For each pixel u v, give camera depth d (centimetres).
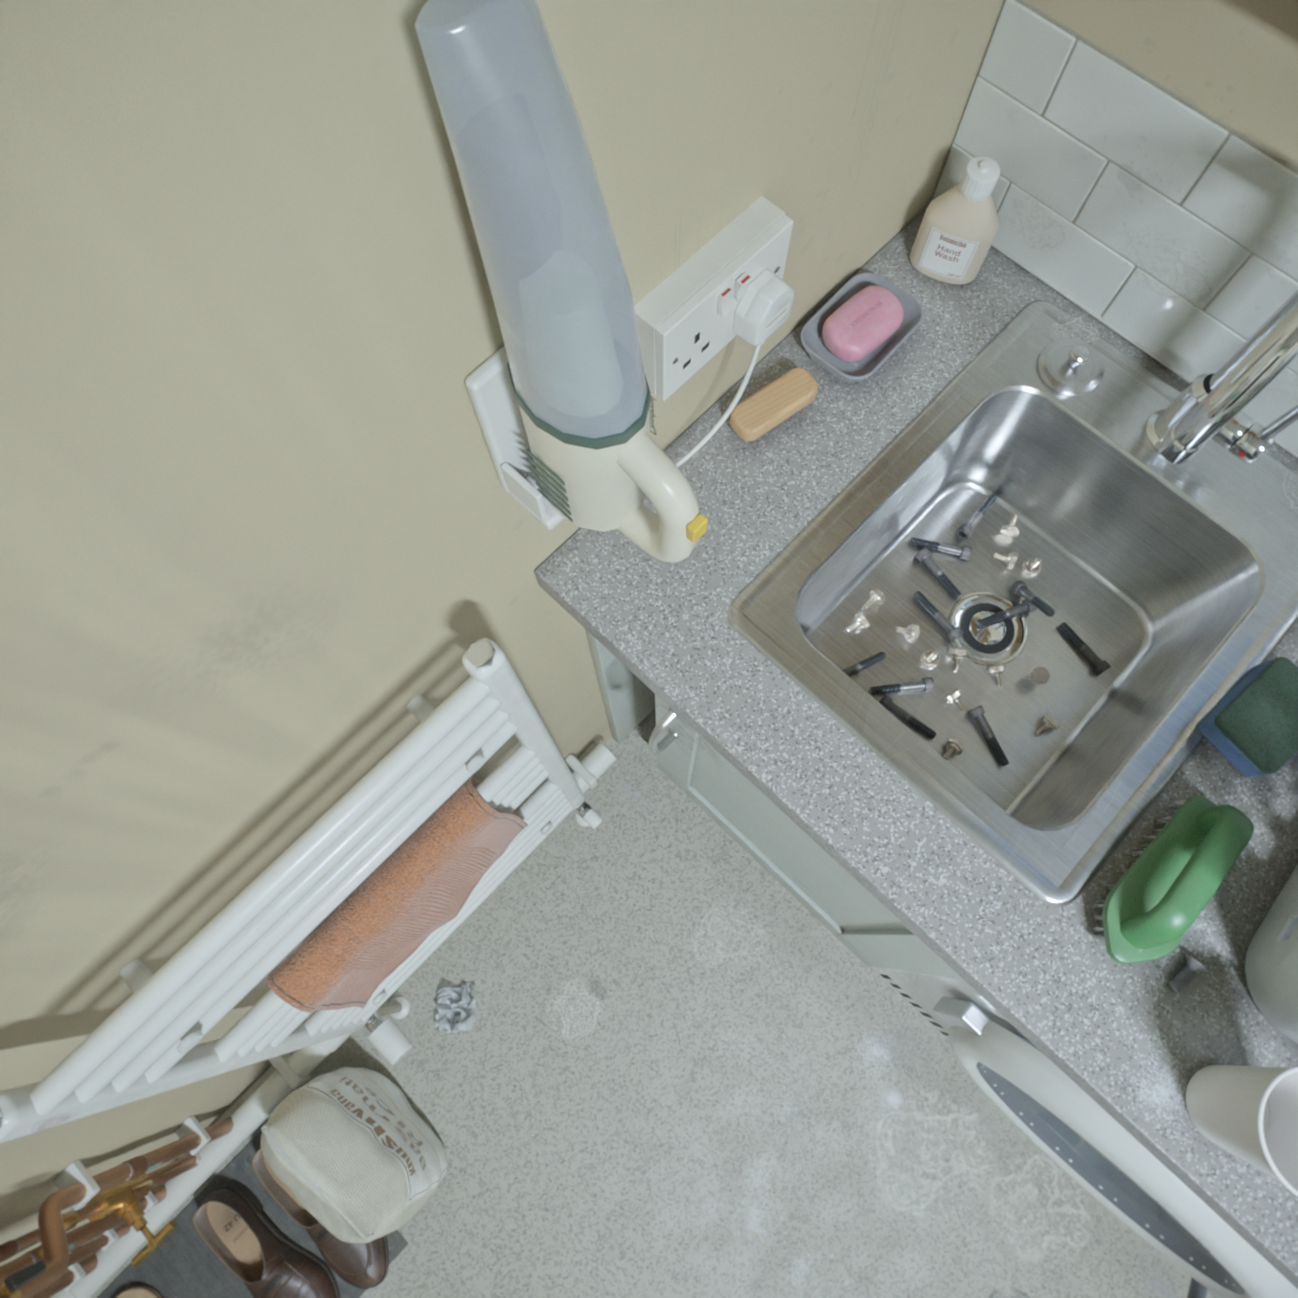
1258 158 71.9
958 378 91.7
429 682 86.0
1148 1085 71.7
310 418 48.3
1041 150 84.9
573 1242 146.8
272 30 32.7
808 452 89.7
